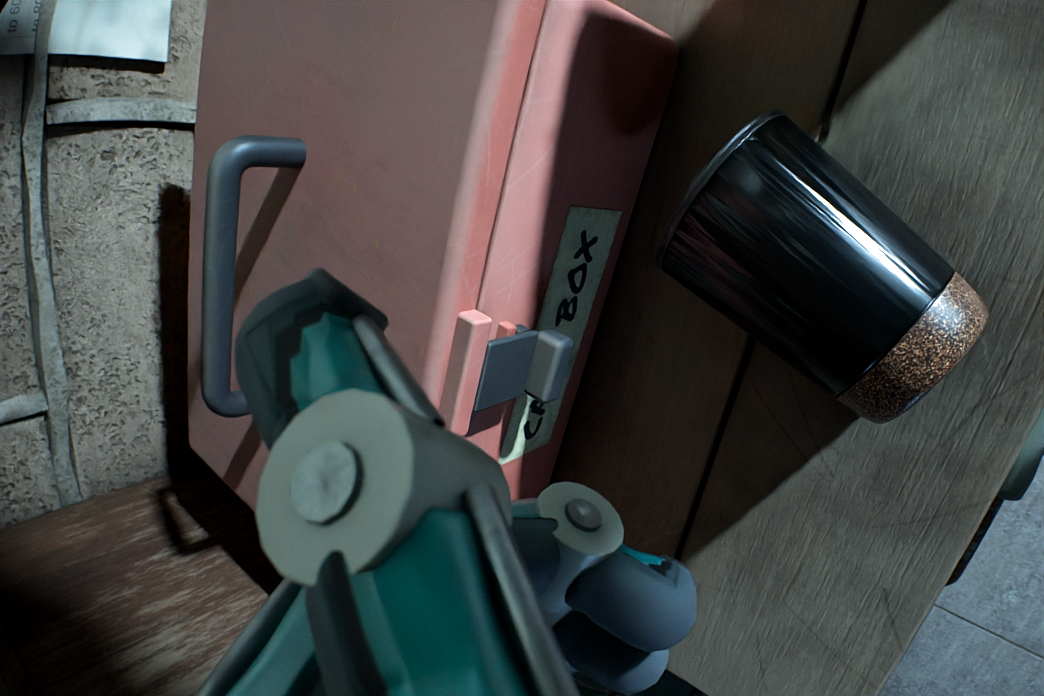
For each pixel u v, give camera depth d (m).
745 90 0.300
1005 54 0.239
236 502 0.500
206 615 0.391
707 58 0.305
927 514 0.301
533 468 0.388
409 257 0.252
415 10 0.221
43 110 0.328
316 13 0.249
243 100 0.289
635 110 0.297
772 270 0.235
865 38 0.266
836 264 0.227
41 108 0.326
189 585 0.409
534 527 0.056
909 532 0.308
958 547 0.297
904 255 0.228
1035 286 0.255
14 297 0.362
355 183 0.259
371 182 0.253
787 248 0.231
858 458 0.313
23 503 0.410
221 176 0.245
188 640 0.369
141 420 0.475
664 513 0.383
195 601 0.398
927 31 0.253
